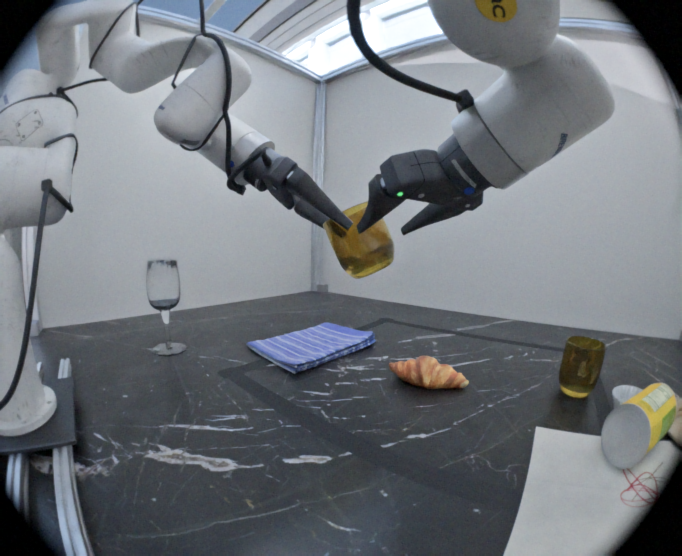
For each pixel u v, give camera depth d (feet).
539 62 0.365
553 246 2.252
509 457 0.729
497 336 2.093
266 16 6.073
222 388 1.281
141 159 2.280
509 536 0.406
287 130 3.715
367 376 1.501
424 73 2.925
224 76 0.858
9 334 0.469
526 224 2.432
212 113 0.927
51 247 1.655
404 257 3.448
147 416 0.926
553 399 1.028
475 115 0.555
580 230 2.028
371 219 0.931
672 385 0.666
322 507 0.614
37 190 0.542
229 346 1.877
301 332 2.145
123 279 2.302
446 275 3.101
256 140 1.095
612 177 1.681
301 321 2.620
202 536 0.447
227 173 1.112
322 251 4.335
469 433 0.919
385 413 1.126
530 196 2.363
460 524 0.500
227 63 0.820
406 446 0.890
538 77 0.380
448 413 1.084
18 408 0.445
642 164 1.378
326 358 1.668
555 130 0.426
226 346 1.872
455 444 0.866
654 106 1.037
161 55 0.832
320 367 1.616
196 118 0.883
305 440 0.936
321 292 4.258
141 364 1.402
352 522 0.558
